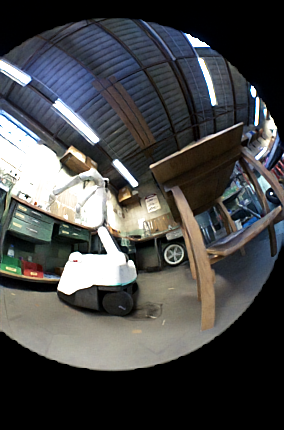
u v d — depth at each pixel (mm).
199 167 471
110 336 145
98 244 1409
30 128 1584
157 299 470
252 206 886
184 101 1955
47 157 1848
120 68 1274
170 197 745
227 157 350
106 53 876
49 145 1997
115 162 2588
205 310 94
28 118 1561
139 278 1385
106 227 908
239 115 1155
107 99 1662
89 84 1540
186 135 2956
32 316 157
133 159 3517
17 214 706
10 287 339
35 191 1391
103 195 1129
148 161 3671
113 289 426
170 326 139
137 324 221
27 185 1306
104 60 1050
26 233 716
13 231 618
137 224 3227
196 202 881
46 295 500
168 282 802
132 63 1154
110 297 412
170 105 2127
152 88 1736
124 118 2058
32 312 191
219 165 383
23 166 1146
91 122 2339
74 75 1269
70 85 1452
